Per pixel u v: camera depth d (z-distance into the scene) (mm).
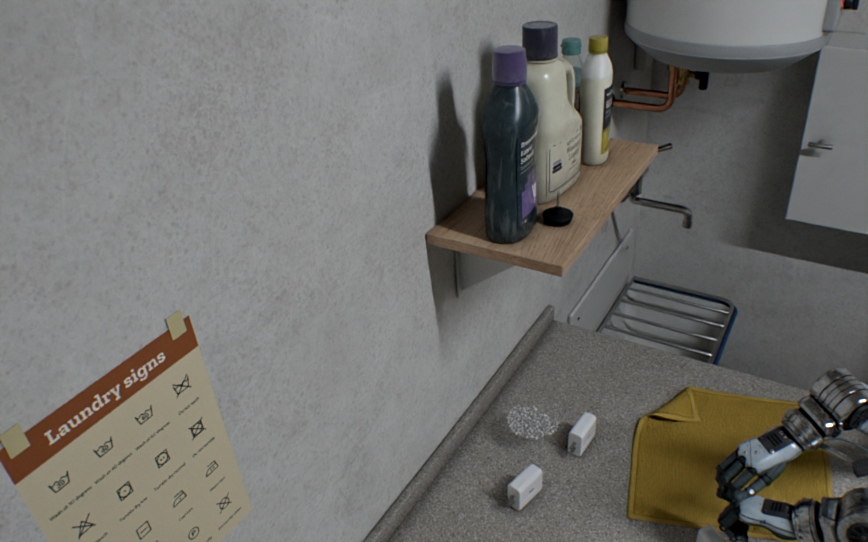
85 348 591
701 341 2162
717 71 1401
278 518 897
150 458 682
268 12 681
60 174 535
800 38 1315
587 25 1435
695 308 2127
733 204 2019
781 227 1975
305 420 899
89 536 636
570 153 1106
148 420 669
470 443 1325
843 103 1584
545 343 1563
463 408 1339
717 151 1967
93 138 552
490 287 1313
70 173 542
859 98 1561
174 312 669
